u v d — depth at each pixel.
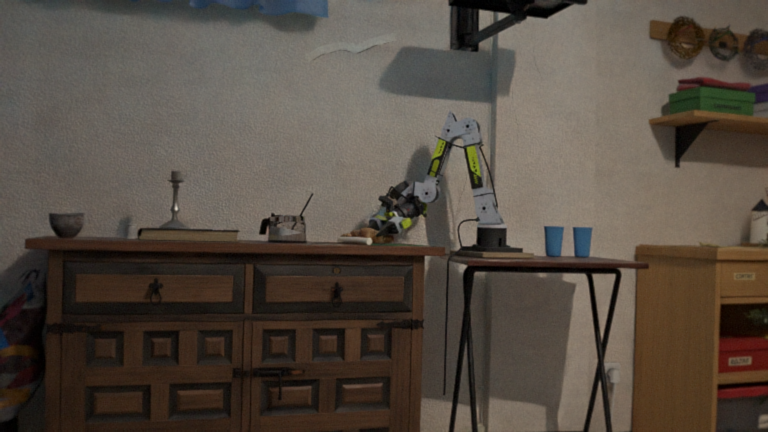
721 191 2.818
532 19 2.510
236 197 2.235
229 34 2.232
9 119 2.036
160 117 2.166
